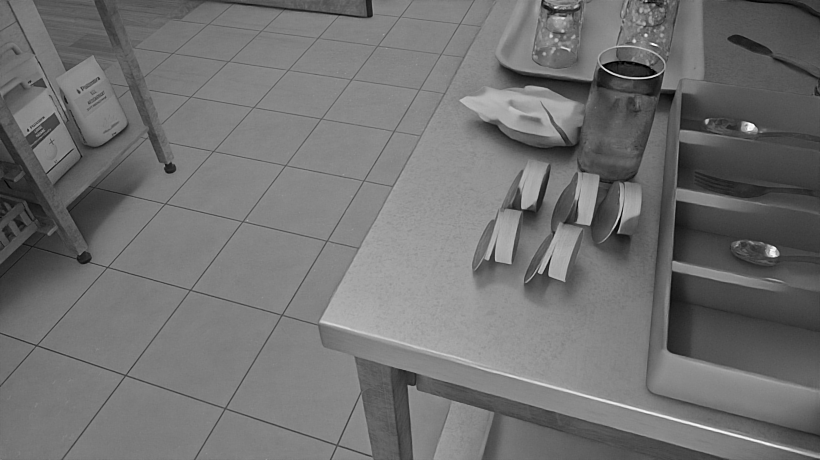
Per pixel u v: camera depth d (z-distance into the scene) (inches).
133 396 60.17
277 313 66.83
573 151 27.75
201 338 64.87
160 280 71.07
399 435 27.44
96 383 61.42
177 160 87.50
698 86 27.72
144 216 79.20
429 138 28.95
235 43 112.24
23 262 74.19
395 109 94.24
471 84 32.19
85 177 72.55
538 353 20.17
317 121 92.88
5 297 70.23
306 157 86.59
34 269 73.25
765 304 19.98
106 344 64.84
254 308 67.47
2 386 61.60
